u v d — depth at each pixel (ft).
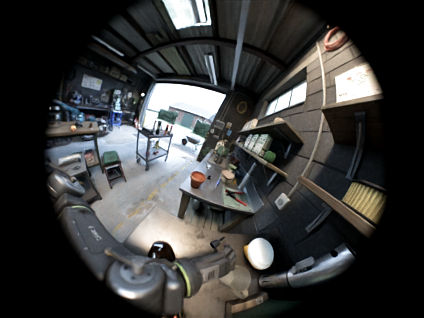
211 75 4.803
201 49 2.467
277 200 1.040
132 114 7.059
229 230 1.889
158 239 0.333
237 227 1.696
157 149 5.177
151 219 0.495
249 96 6.789
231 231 1.769
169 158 6.641
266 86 4.577
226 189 1.984
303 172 0.793
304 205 0.533
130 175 2.519
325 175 0.380
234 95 6.880
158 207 0.708
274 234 0.634
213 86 7.097
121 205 1.074
